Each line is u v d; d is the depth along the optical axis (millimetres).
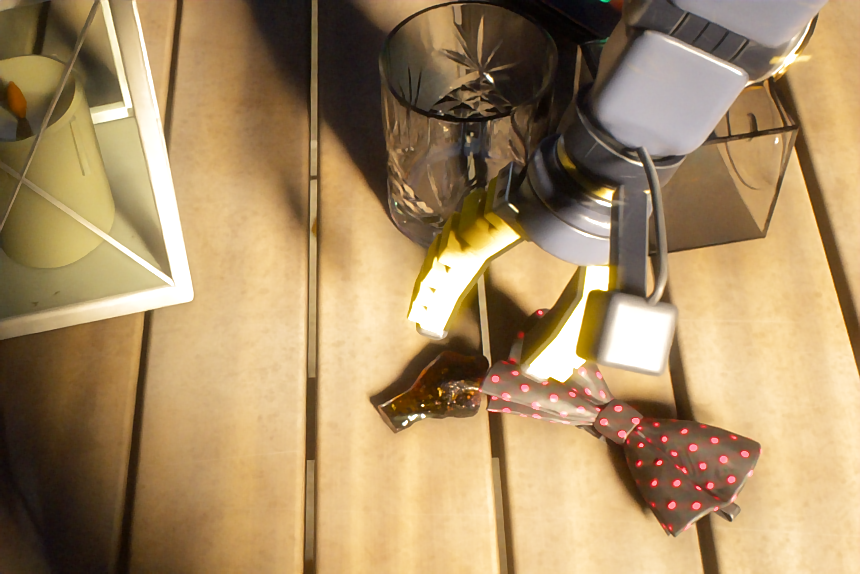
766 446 568
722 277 624
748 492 556
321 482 597
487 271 654
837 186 644
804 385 582
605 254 497
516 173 516
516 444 591
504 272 649
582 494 570
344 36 770
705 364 598
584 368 583
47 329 674
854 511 542
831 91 681
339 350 638
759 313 608
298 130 731
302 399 627
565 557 554
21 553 602
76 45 536
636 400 593
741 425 576
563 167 488
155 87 772
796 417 573
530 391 578
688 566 542
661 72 436
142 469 618
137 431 650
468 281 542
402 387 619
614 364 418
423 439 601
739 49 424
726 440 545
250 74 764
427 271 545
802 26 402
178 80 772
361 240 677
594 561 551
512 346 603
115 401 643
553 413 578
